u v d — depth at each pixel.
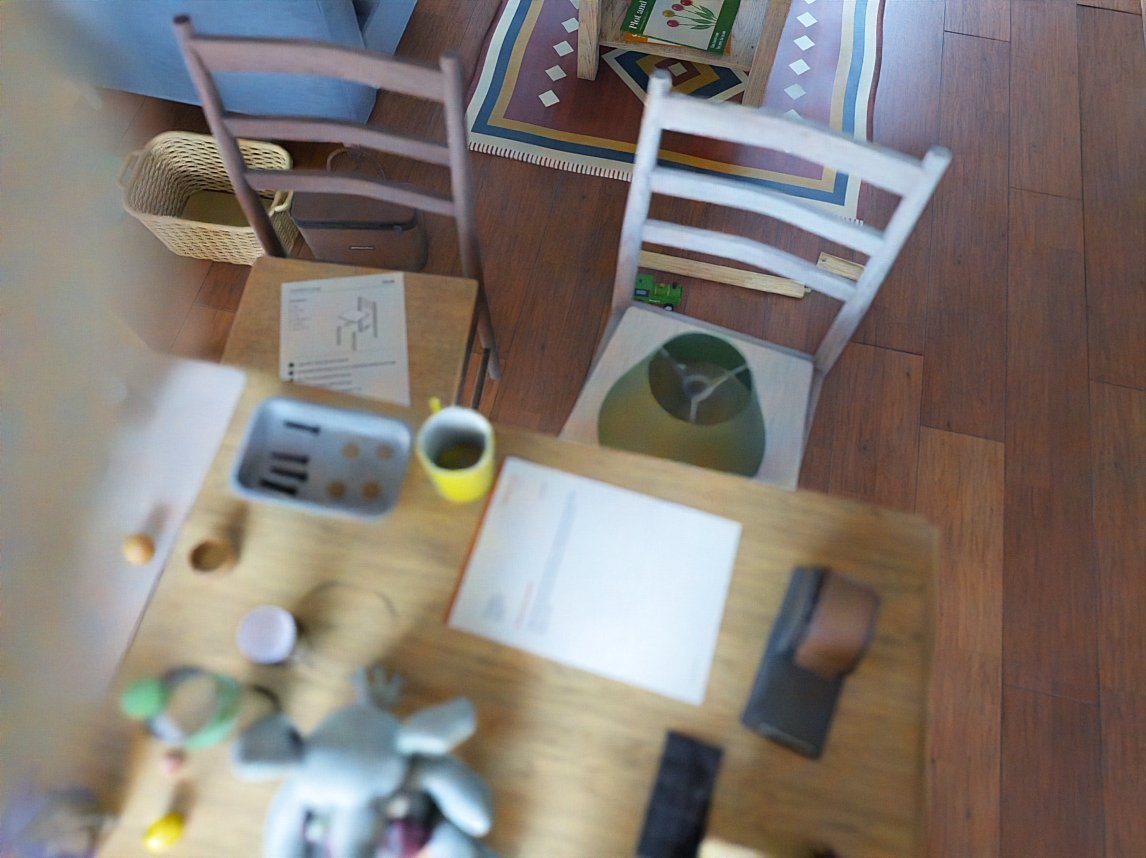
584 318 1.926
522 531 0.942
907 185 1.057
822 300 1.959
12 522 0.074
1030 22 2.353
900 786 0.842
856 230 1.139
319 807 0.669
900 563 0.936
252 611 0.900
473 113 2.161
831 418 1.835
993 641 1.643
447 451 0.973
